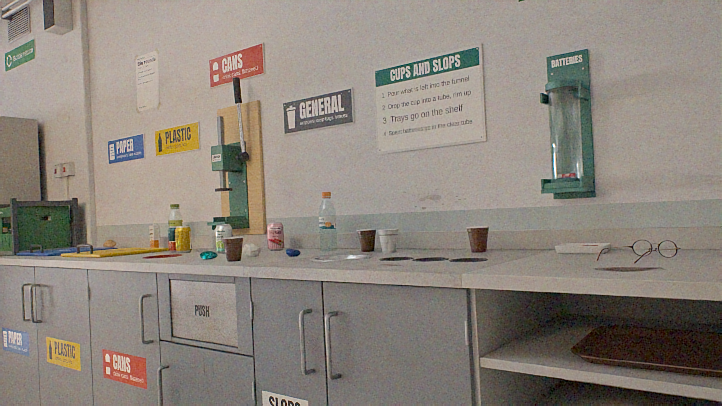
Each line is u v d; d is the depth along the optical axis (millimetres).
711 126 1435
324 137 2232
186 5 2756
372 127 2087
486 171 1814
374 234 1937
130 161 3097
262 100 2444
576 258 1379
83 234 3438
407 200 2000
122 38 3116
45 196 3738
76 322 2267
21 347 2593
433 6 1917
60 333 2354
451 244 1875
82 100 3330
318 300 1464
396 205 2030
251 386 1631
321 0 2224
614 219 1581
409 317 1293
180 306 1841
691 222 1467
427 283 1233
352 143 2146
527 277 1095
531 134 1720
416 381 1286
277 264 1613
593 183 1602
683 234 1461
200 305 1775
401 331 1308
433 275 1223
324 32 2218
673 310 1483
